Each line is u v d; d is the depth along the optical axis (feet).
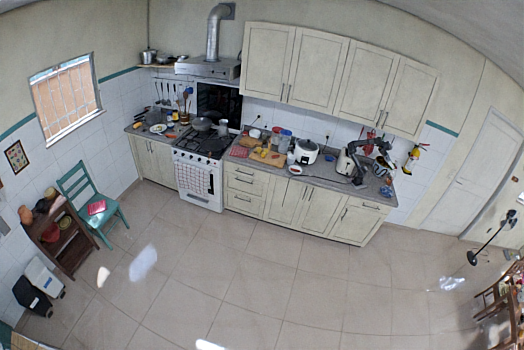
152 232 7.394
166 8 6.312
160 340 4.321
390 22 4.622
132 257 6.368
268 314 5.518
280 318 5.427
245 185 7.422
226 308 5.555
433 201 7.263
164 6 6.274
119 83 6.721
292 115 7.451
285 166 6.732
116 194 8.102
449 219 7.673
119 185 8.203
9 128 2.854
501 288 3.582
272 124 7.899
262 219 8.139
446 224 7.874
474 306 4.521
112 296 5.007
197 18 6.333
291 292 6.182
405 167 6.698
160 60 6.861
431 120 5.724
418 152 6.161
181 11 6.284
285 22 5.714
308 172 6.604
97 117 6.193
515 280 3.503
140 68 7.514
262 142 7.596
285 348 4.624
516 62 1.908
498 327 2.885
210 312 5.375
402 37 4.730
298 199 7.035
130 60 6.836
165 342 4.309
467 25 2.425
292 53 5.390
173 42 7.105
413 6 3.403
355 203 6.364
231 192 7.813
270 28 5.061
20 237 3.408
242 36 6.360
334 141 7.479
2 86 2.265
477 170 5.923
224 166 7.196
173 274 6.207
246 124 8.239
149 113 7.697
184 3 6.072
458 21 2.577
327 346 4.635
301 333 5.027
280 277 6.617
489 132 4.945
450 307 4.932
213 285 6.135
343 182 6.374
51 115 7.601
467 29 2.651
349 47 4.712
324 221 7.245
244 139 7.525
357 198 6.235
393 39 4.886
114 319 4.408
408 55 4.961
